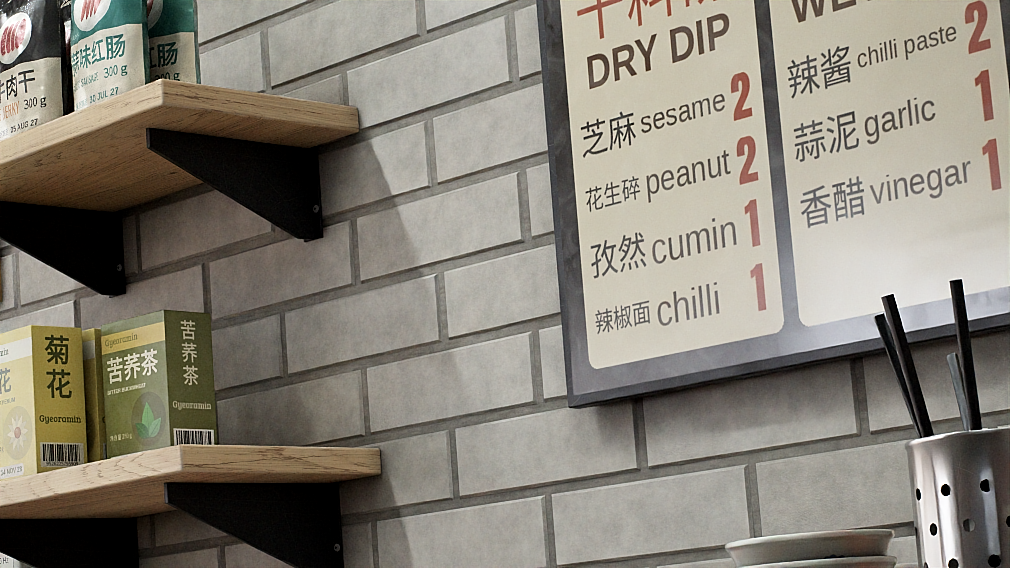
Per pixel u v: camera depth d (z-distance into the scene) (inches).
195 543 100.43
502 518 87.28
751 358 77.94
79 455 94.68
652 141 81.65
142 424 93.25
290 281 96.82
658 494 81.93
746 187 78.54
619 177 82.65
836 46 76.23
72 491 90.36
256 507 91.45
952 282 56.19
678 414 81.50
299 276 96.43
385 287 92.75
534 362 86.75
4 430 95.06
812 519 77.13
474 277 89.13
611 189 82.88
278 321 97.31
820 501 76.94
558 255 84.55
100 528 102.45
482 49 89.58
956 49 72.92
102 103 90.50
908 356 57.20
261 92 99.07
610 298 82.60
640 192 81.90
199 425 93.22
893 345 59.52
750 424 79.22
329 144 95.77
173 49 93.20
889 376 75.31
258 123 91.64
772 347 77.34
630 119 82.45
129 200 103.60
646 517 82.25
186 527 100.77
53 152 93.84
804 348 76.41
